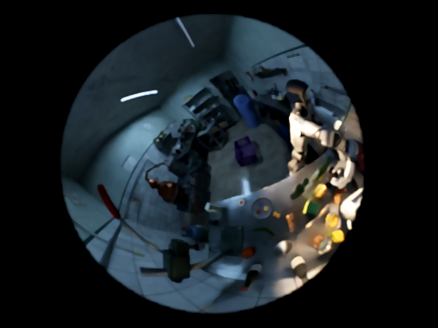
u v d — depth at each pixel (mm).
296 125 188
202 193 1933
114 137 734
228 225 405
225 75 2343
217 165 2176
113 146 717
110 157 632
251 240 254
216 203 571
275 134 1426
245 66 770
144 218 885
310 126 105
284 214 234
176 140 2612
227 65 1127
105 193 52
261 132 1765
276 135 1395
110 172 589
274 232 207
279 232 187
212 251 297
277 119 1329
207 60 930
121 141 926
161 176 1701
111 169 624
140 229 536
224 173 1863
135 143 1292
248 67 740
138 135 1397
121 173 834
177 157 2200
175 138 2602
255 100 1183
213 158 2471
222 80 3571
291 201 244
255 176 1327
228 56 663
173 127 2695
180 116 2836
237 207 453
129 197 808
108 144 583
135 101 782
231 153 2087
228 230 371
